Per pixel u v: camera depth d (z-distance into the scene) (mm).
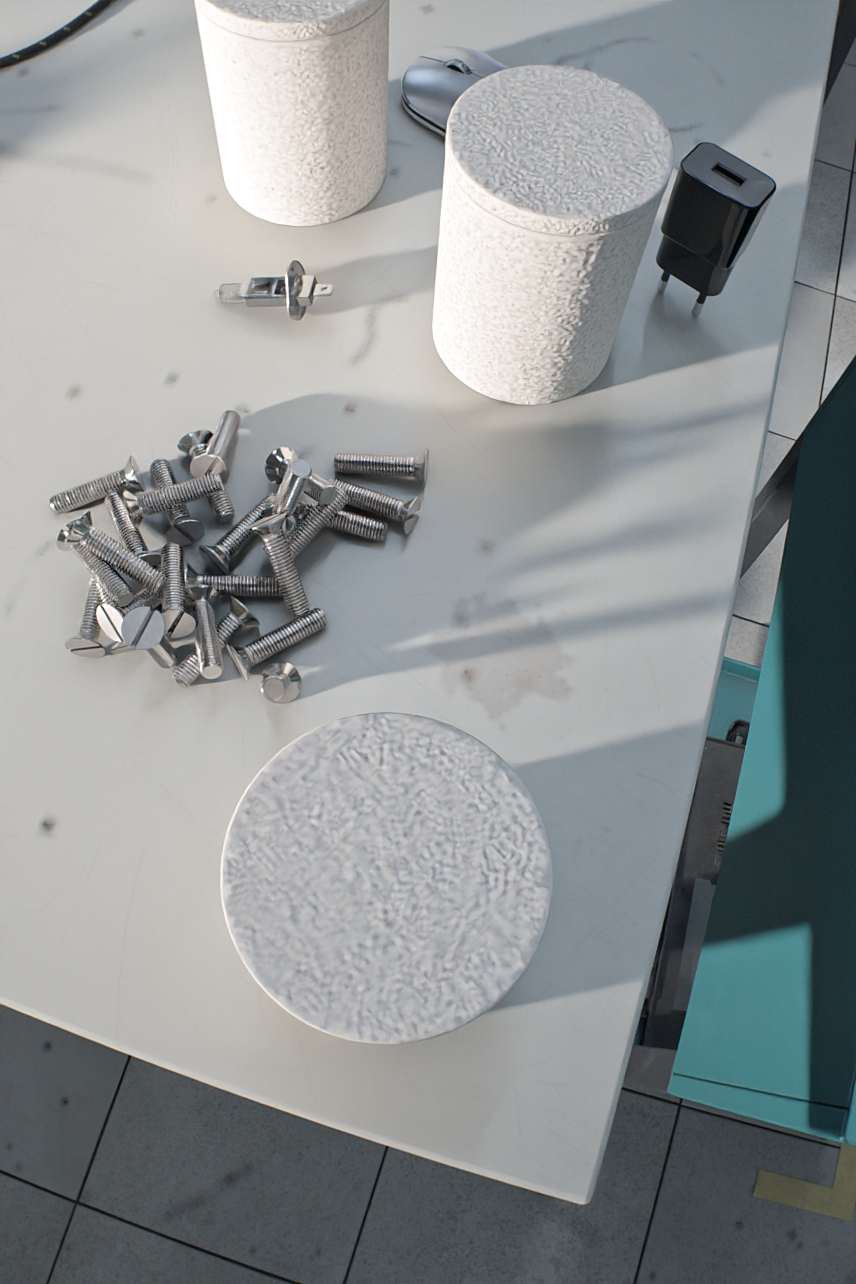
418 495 368
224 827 320
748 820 537
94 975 300
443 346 382
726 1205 986
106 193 417
